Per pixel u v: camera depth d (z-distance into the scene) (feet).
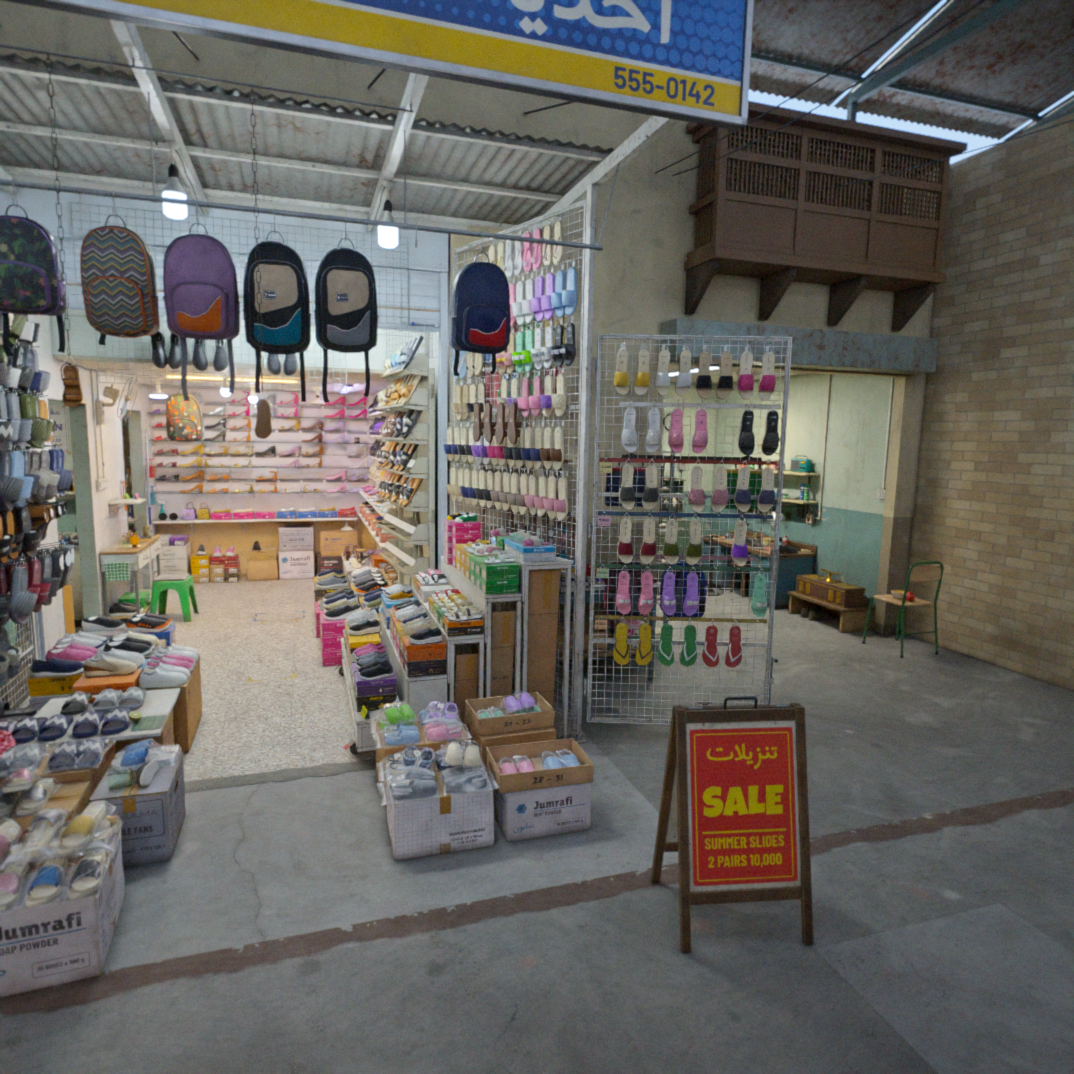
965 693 17.374
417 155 12.646
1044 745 14.432
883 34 17.761
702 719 8.655
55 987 7.702
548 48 7.983
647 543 13.336
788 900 9.397
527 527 15.026
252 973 7.954
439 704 12.041
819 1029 7.340
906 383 21.384
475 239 16.855
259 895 9.296
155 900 9.158
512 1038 7.159
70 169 13.765
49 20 13.774
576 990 7.797
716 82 8.659
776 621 24.003
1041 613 18.367
